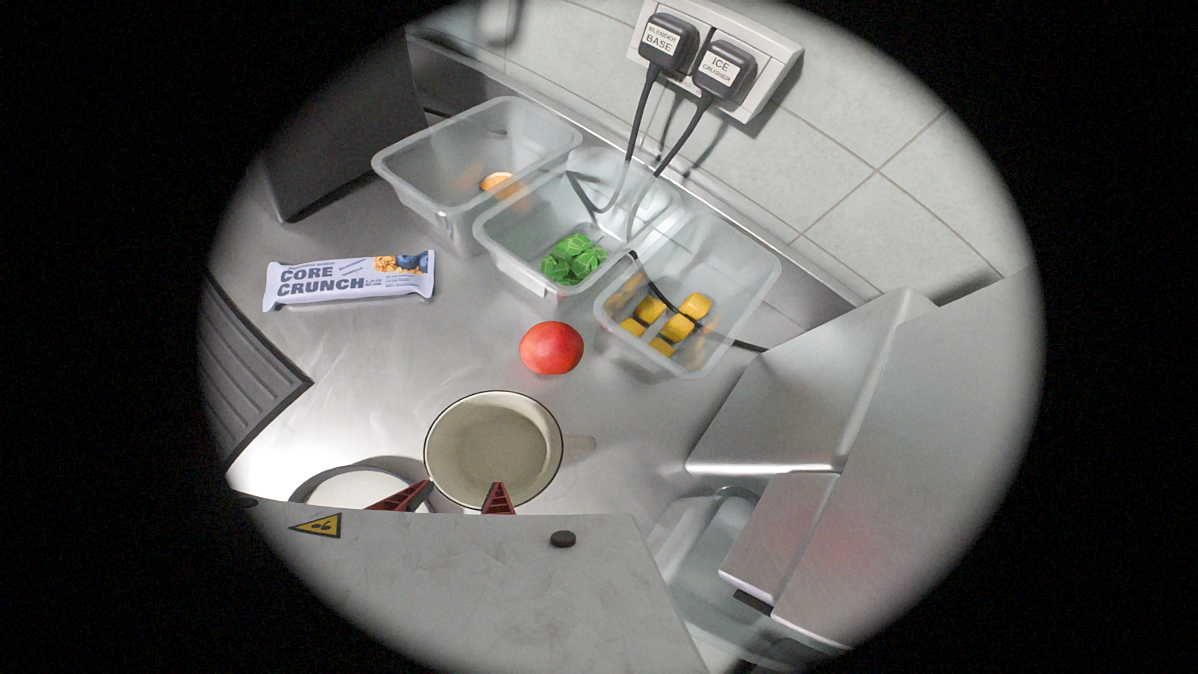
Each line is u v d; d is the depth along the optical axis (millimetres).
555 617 57
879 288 357
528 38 334
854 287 375
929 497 106
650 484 325
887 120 236
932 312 177
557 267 365
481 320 347
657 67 255
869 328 224
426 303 340
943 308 170
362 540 74
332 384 291
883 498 122
